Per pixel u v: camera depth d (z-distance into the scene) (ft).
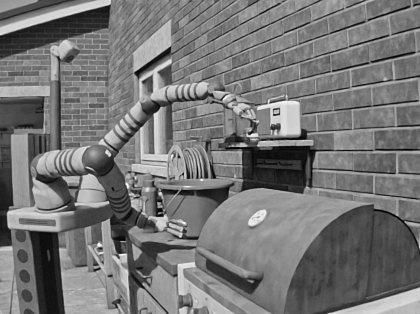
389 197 4.719
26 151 6.364
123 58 17.116
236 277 4.032
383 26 4.631
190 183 7.396
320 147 5.876
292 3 6.299
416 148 4.306
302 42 6.142
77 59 19.833
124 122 7.065
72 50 6.410
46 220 5.728
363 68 5.012
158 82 13.486
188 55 10.434
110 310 11.730
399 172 4.556
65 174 5.229
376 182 4.898
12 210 5.954
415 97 4.284
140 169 14.396
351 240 3.467
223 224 4.670
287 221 3.818
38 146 6.639
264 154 7.286
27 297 6.408
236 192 8.317
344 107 5.378
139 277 6.900
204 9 9.400
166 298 5.568
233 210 4.750
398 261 3.722
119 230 14.058
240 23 7.873
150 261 6.210
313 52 5.936
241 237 4.212
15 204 6.441
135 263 7.106
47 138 6.893
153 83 13.794
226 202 5.068
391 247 3.681
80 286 13.863
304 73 6.144
